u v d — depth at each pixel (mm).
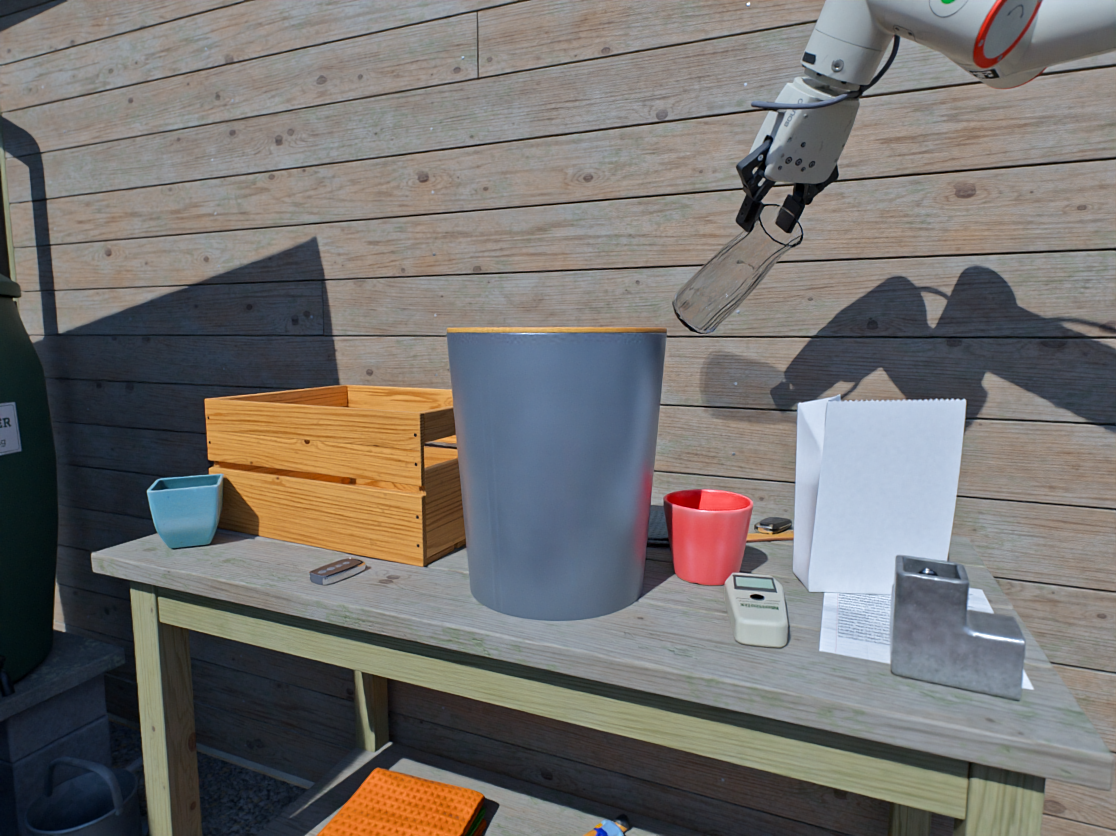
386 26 1273
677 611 711
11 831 1404
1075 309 903
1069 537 933
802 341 1042
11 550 1328
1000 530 965
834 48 685
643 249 1125
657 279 1122
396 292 1330
